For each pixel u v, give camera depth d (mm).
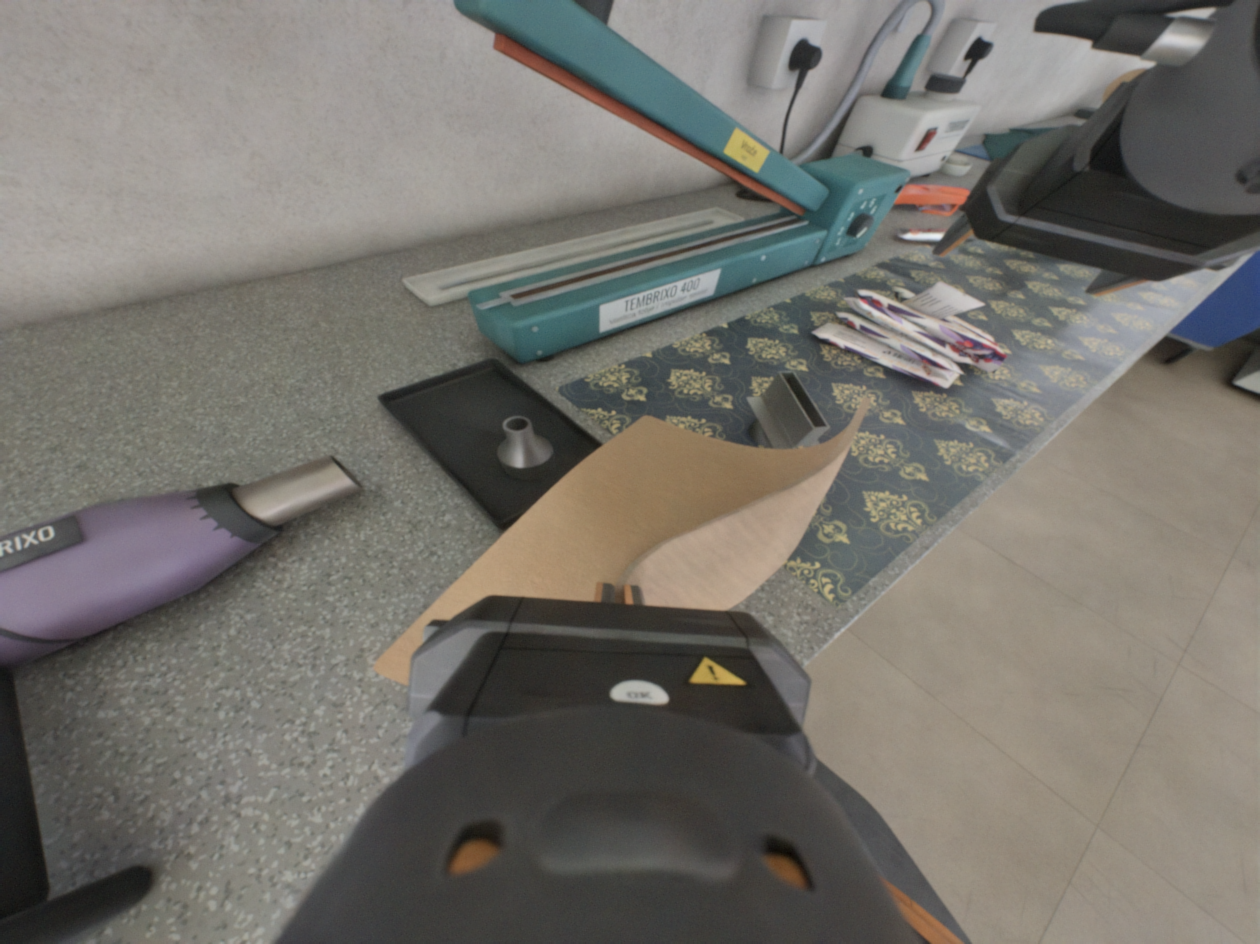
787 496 200
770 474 293
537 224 604
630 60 261
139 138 355
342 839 191
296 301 449
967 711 1016
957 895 812
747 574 221
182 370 373
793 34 566
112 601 207
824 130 762
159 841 187
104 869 181
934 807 895
